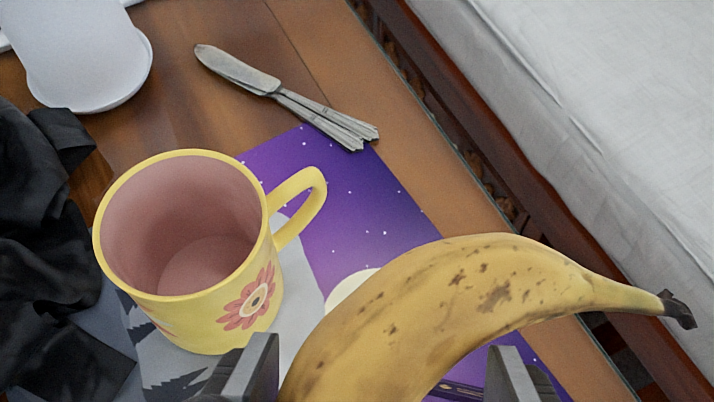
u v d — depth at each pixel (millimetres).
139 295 274
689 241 558
